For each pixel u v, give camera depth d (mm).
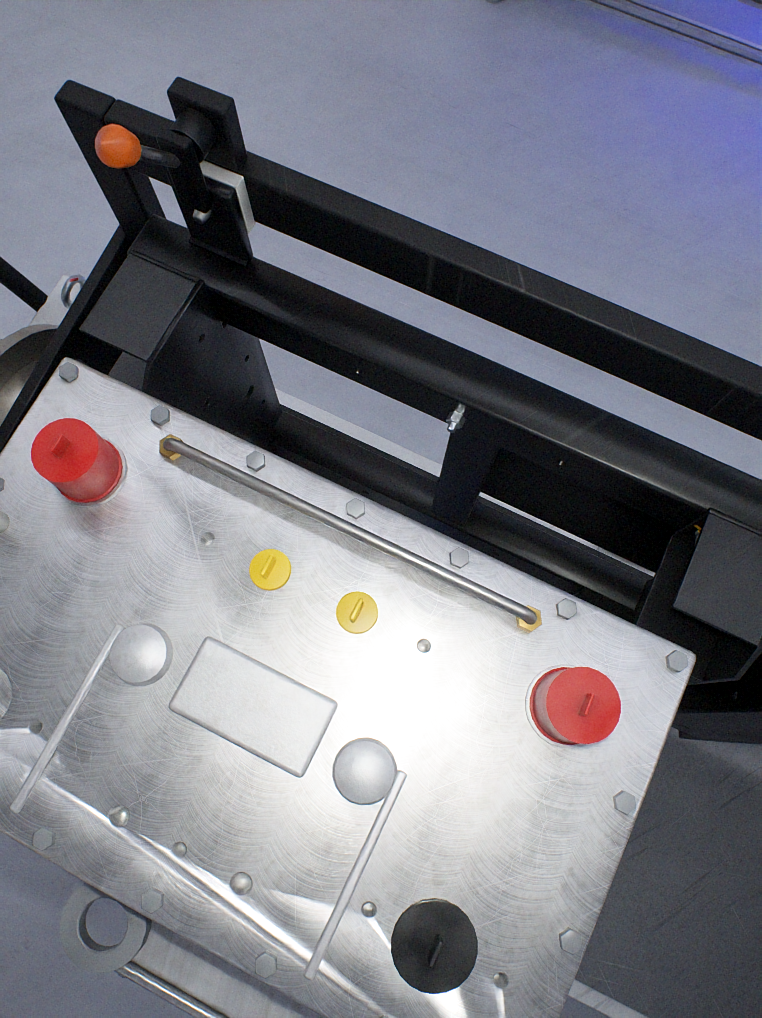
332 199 582
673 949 1302
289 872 411
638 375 586
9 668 442
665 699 436
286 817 419
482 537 991
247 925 404
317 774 425
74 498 463
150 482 473
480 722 433
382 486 1011
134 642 434
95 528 465
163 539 463
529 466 820
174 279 649
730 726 753
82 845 415
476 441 711
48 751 424
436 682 439
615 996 1282
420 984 394
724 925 1312
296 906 407
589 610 450
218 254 670
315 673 441
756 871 1336
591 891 408
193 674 434
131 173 676
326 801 421
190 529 464
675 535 664
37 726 443
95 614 450
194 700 430
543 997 394
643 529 832
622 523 844
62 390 490
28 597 453
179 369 680
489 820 418
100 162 672
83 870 412
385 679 440
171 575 457
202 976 484
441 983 394
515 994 395
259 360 859
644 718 433
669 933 1309
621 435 624
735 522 588
